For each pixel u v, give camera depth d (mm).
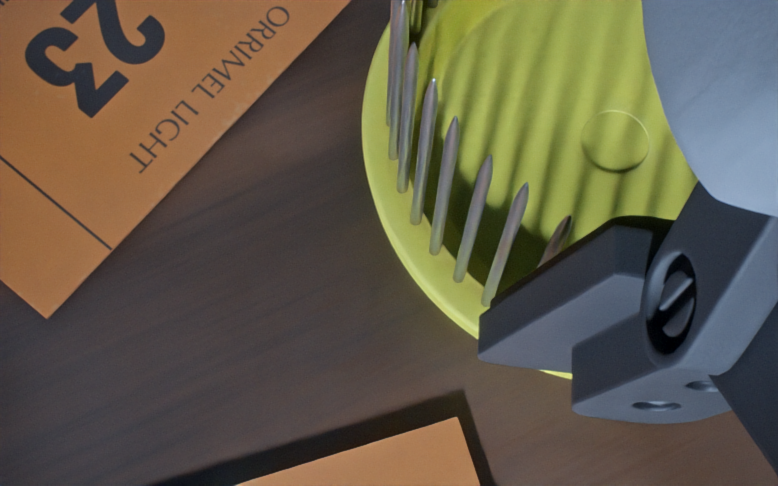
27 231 205
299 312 204
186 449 197
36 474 195
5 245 204
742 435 201
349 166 212
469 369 203
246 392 200
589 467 199
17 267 203
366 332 204
